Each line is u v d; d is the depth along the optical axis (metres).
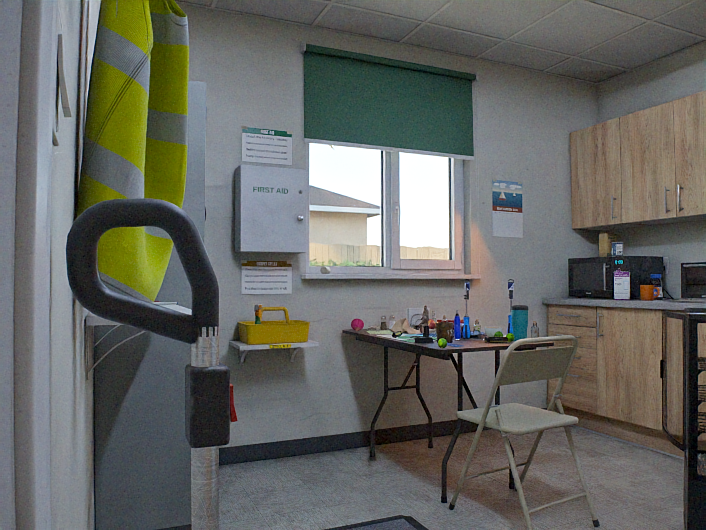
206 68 3.118
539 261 4.056
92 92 0.871
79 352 1.026
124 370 2.045
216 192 3.125
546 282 4.079
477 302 3.824
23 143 0.310
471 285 3.807
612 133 3.831
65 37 0.606
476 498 2.608
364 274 3.404
